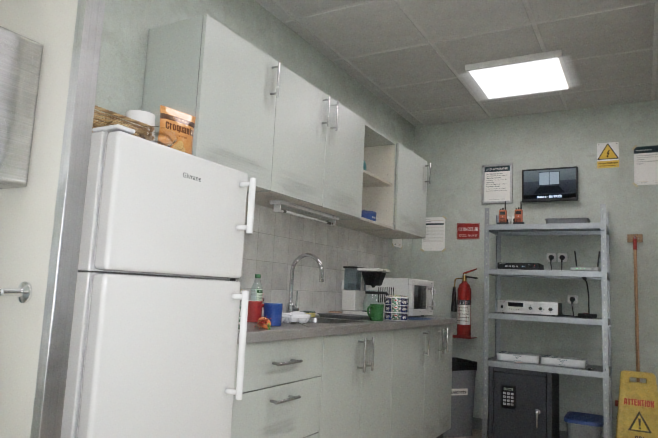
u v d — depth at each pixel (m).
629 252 4.138
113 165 1.423
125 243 1.438
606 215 4.243
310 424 2.361
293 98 2.725
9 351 1.212
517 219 4.313
